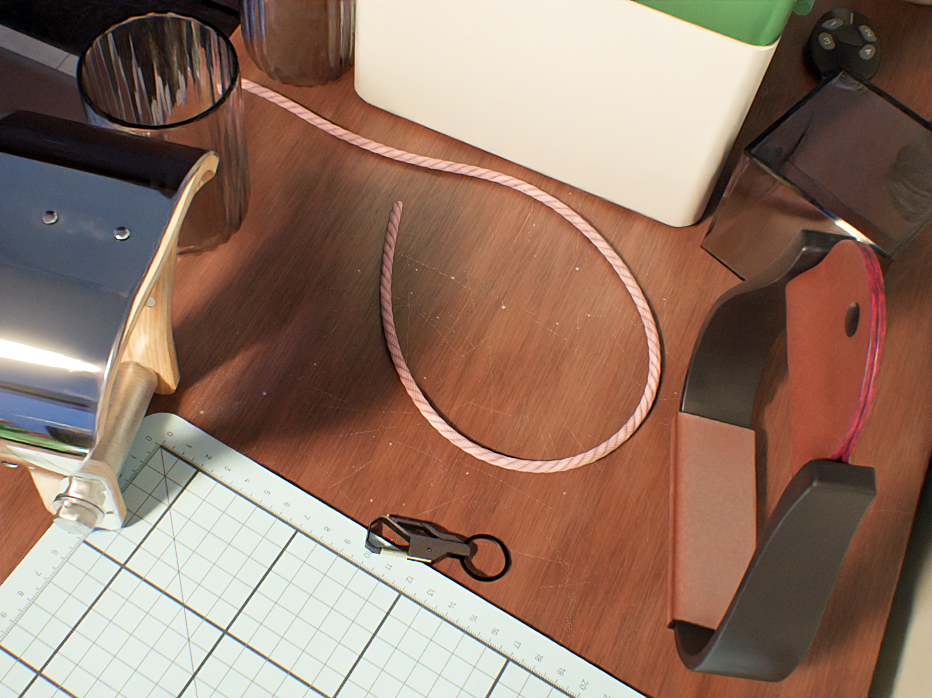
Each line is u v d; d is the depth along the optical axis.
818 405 0.377
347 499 0.506
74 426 0.362
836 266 0.385
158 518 0.492
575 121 0.559
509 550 0.499
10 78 1.791
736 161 0.619
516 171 0.604
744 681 0.478
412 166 0.601
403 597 0.482
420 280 0.566
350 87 0.626
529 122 0.573
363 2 0.559
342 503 0.505
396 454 0.518
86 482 0.450
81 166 0.392
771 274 0.425
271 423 0.522
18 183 0.386
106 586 0.476
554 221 0.590
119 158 0.396
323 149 0.603
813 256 0.402
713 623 0.476
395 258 0.572
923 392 0.554
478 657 0.472
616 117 0.545
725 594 0.483
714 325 0.500
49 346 0.359
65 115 1.762
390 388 0.535
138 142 0.408
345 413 0.527
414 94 0.594
